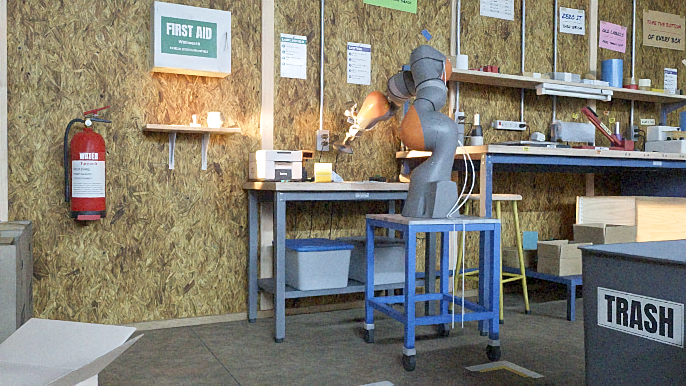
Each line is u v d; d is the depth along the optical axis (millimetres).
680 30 4494
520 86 3612
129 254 2720
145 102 2733
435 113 2356
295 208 3053
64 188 2588
